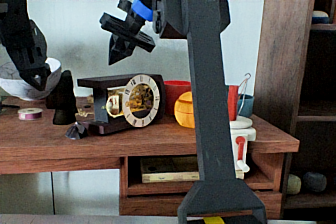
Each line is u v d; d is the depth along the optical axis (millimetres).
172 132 782
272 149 750
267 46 1174
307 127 1353
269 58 1159
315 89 1312
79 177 1286
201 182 367
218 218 379
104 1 1131
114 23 753
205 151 379
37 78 627
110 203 1338
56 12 1117
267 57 1174
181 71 1239
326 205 1140
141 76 796
